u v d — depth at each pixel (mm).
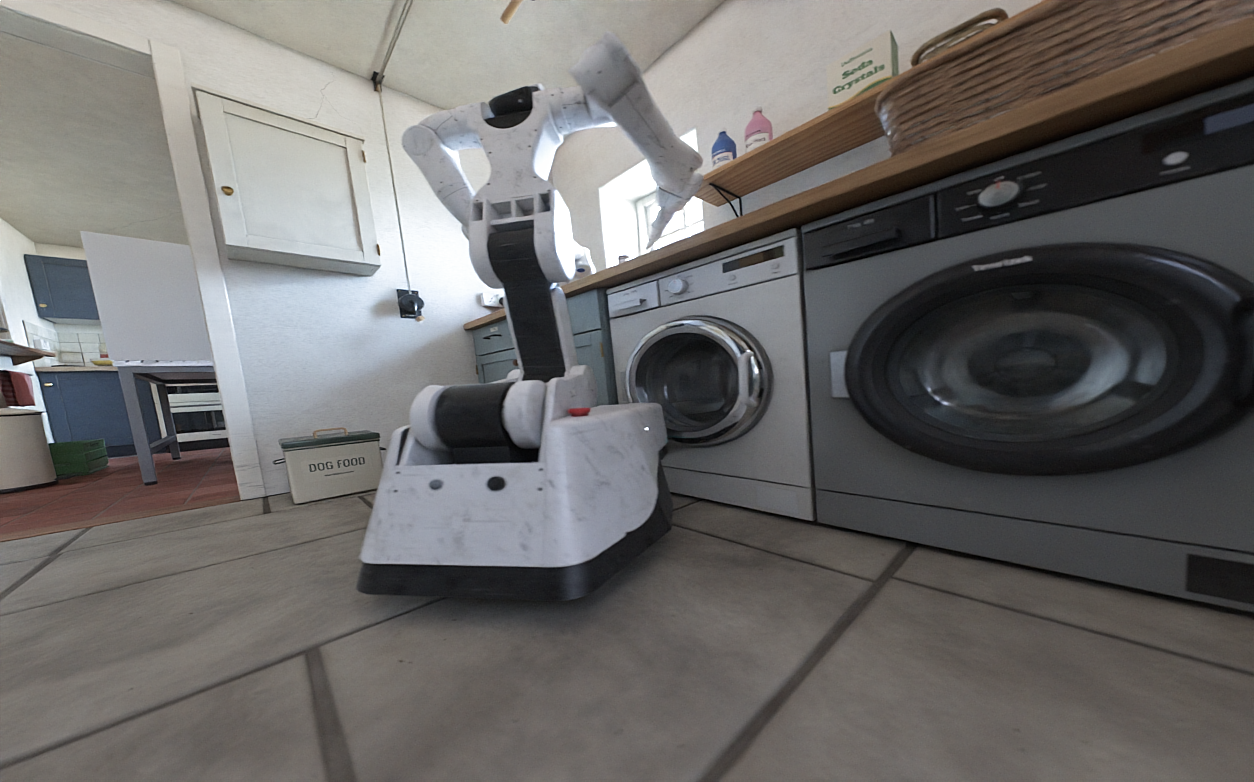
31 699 482
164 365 1869
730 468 1023
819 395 837
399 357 1784
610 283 1228
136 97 1726
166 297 1869
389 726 414
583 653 511
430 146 957
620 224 2143
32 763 393
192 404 3224
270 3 1354
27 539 1124
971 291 621
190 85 1356
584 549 579
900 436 701
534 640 542
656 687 447
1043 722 376
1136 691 405
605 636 543
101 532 1150
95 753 401
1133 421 523
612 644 525
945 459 662
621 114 717
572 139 2132
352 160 1515
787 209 772
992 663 453
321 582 751
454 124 936
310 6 1372
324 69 1598
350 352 1663
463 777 354
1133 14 513
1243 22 414
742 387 864
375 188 1718
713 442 1010
